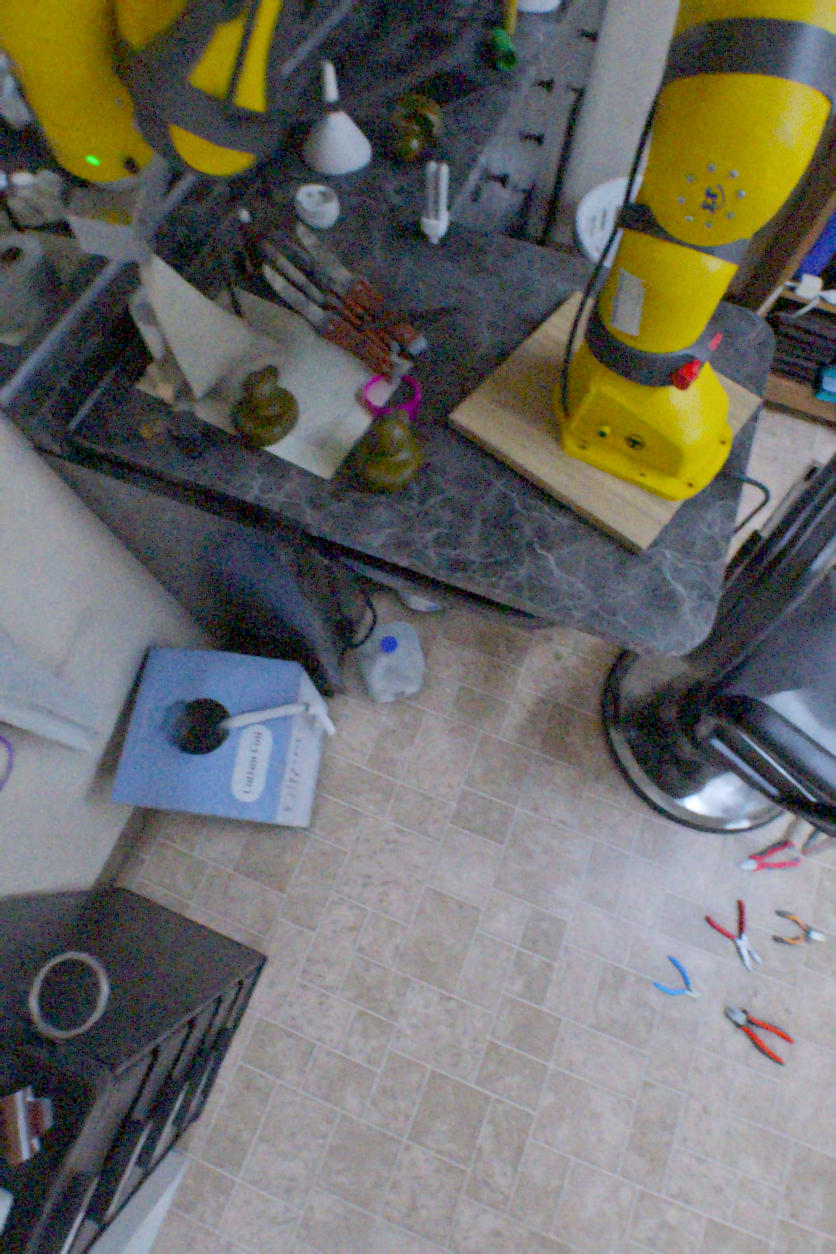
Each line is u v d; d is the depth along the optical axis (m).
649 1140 1.247
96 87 0.409
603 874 1.436
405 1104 1.267
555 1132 1.251
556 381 0.740
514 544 0.680
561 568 0.670
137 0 0.355
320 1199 1.205
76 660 0.992
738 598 0.872
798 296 1.547
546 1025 1.323
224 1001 1.023
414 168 0.908
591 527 0.689
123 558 1.015
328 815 1.476
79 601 0.946
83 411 0.737
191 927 1.254
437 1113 1.262
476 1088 1.279
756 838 1.468
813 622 1.139
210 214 0.825
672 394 0.612
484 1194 1.211
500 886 1.424
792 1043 1.302
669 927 1.396
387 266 0.832
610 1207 1.205
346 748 1.534
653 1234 1.188
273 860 1.438
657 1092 1.279
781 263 1.546
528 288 0.820
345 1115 1.258
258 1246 1.174
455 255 0.841
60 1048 0.613
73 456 0.747
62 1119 0.596
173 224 0.793
